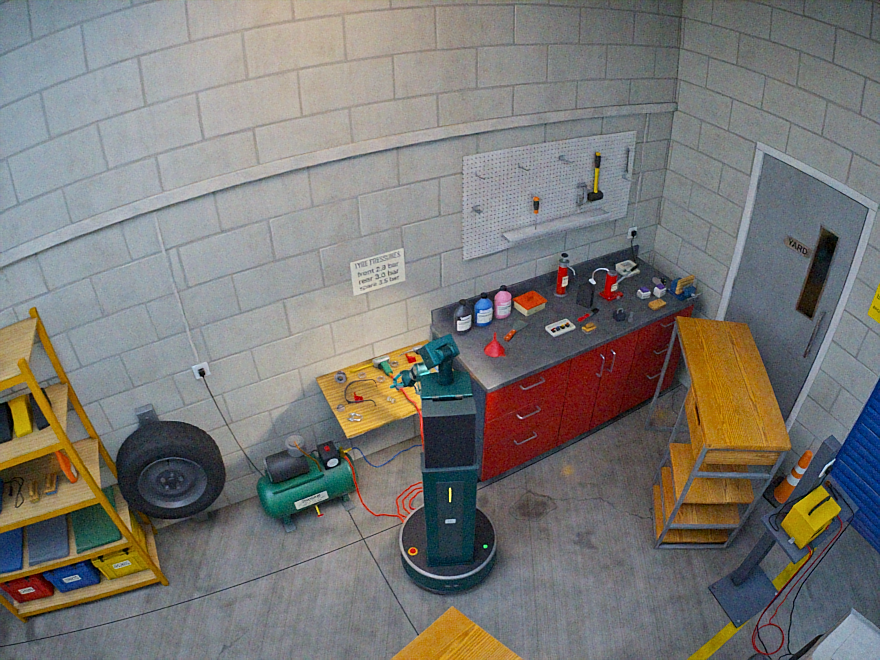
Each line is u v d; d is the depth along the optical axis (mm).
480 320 3258
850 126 2181
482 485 3458
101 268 2168
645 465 3511
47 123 1706
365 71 2312
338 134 2425
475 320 3277
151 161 2052
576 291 3572
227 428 2994
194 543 3057
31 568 2215
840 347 2680
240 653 2487
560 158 3078
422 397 2157
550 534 3134
